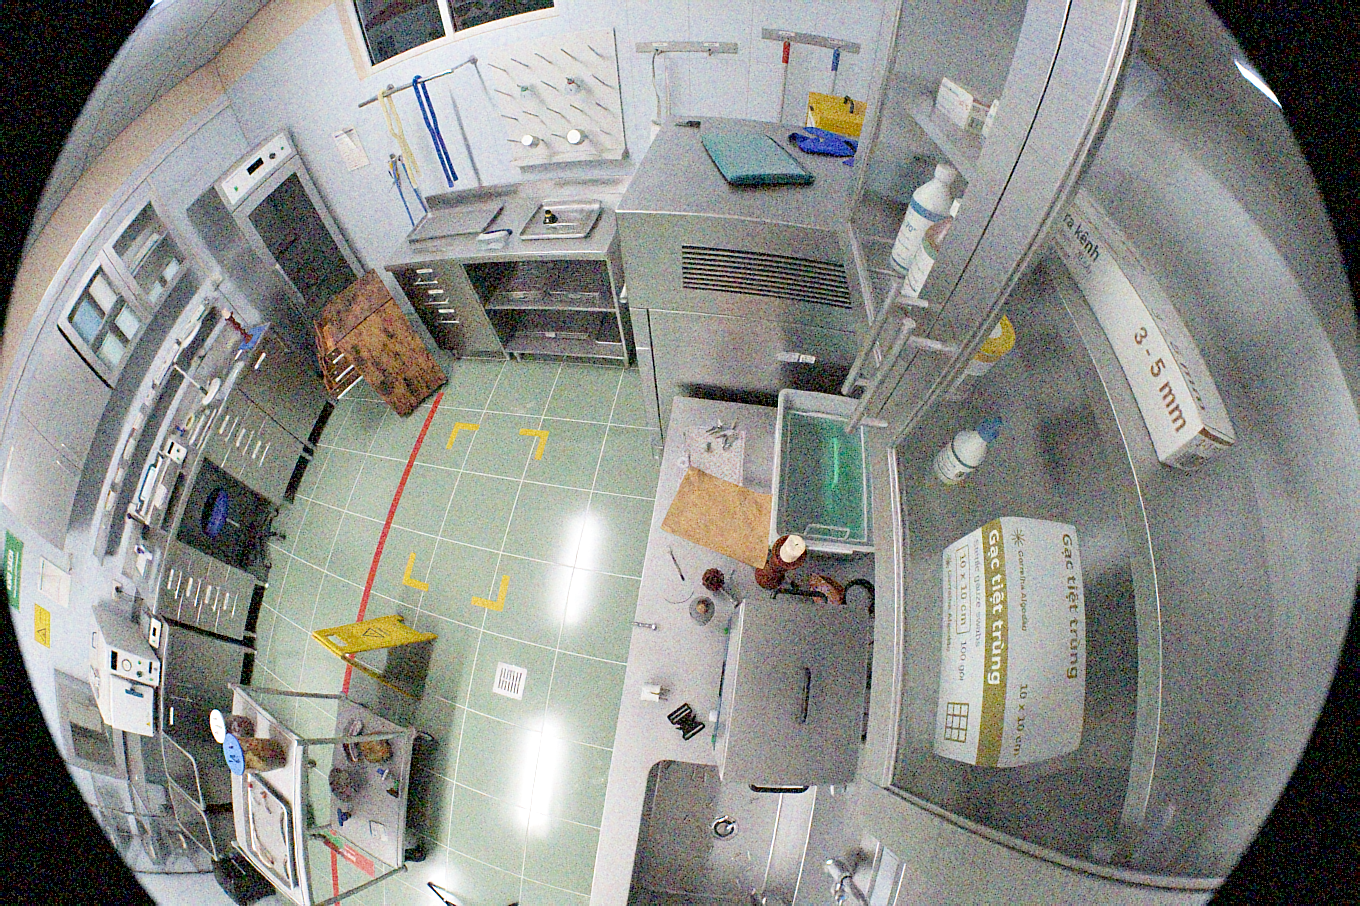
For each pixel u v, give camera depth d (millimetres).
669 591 998
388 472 2169
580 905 1125
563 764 1484
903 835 200
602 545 1968
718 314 991
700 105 1434
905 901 266
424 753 1452
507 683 1651
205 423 1311
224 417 1415
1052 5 73
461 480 2139
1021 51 125
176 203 859
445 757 1455
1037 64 116
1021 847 98
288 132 1286
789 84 1280
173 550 1031
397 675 1629
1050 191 149
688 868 840
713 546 1048
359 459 2216
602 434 2256
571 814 1368
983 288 238
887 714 298
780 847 816
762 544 1034
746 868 829
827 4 920
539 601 1840
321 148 1468
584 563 1927
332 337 1661
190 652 1001
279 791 640
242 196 1119
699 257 839
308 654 1621
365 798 1150
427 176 1780
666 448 1184
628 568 1915
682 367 1188
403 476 2154
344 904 845
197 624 1125
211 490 1620
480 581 1880
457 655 1702
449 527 2011
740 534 1061
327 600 1784
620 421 2292
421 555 1935
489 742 1512
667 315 1014
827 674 654
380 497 2092
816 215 747
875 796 265
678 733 836
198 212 990
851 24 973
